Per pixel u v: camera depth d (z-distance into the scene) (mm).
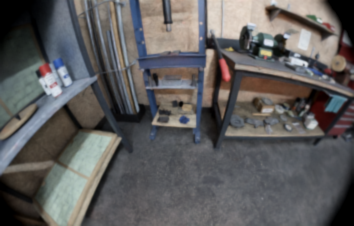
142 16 874
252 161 930
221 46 928
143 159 1075
